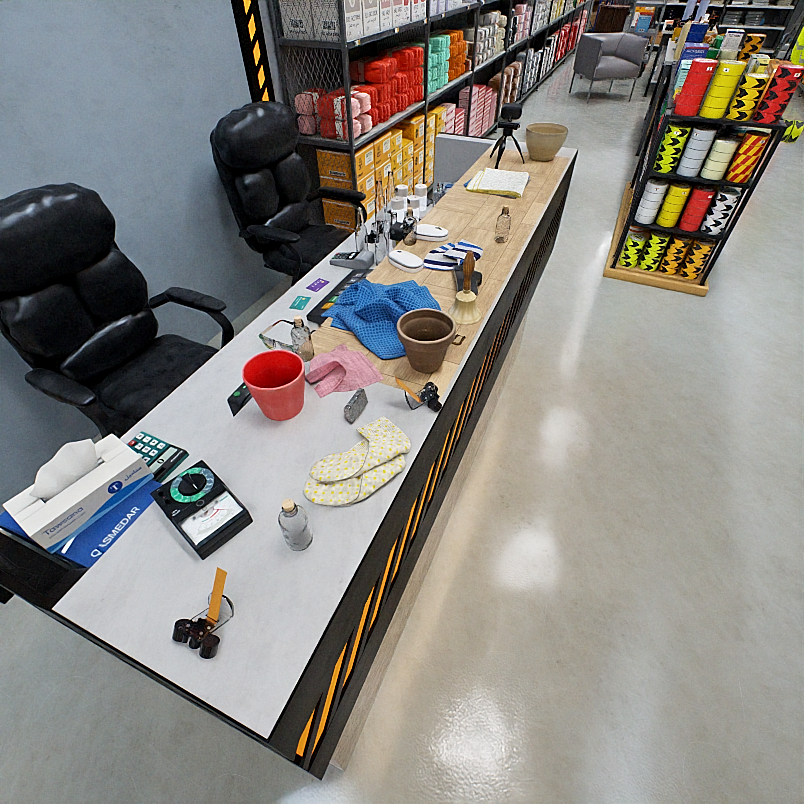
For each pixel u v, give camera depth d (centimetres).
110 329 172.8
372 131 292.2
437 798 127.0
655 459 209.2
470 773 130.7
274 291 310.3
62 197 146.9
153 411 127.5
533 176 167.8
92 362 168.8
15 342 154.8
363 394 83.2
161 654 56.1
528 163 177.5
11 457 186.8
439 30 382.7
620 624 159.0
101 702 143.3
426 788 128.5
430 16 316.8
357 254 182.1
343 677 74.0
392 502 71.2
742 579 169.9
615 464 207.3
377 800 126.7
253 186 224.7
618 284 314.9
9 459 186.3
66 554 91.1
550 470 205.1
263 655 55.9
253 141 214.4
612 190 432.1
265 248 253.8
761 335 274.0
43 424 195.0
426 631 157.6
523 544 180.1
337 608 59.9
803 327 279.4
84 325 164.6
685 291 305.6
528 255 137.8
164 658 55.7
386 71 286.5
